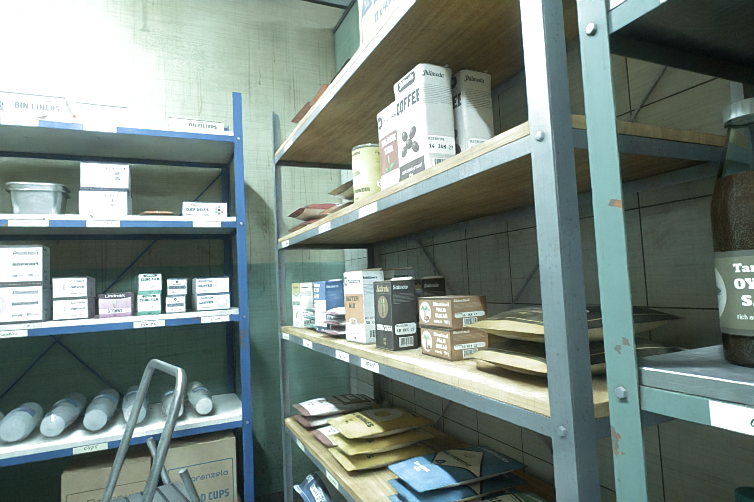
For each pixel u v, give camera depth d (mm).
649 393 452
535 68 576
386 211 1175
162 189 2155
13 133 1708
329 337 1406
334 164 2044
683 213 872
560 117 563
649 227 933
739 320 432
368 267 2076
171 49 2219
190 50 2255
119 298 1678
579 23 515
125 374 2035
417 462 1071
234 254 2263
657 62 557
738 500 432
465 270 1502
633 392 464
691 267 860
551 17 570
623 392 470
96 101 2072
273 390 2288
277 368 2305
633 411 464
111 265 2046
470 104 945
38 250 1580
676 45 567
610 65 481
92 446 1580
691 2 476
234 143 1852
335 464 1355
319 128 1579
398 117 993
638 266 956
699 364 458
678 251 881
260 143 2359
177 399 1204
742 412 379
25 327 1531
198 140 1890
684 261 871
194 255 2189
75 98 2040
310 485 1724
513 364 685
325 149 1826
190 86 2242
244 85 2349
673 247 890
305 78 2485
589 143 506
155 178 2146
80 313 1635
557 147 557
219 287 1841
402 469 1058
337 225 1245
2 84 1936
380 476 1255
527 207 1205
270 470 2252
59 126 1615
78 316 1632
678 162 792
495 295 1368
